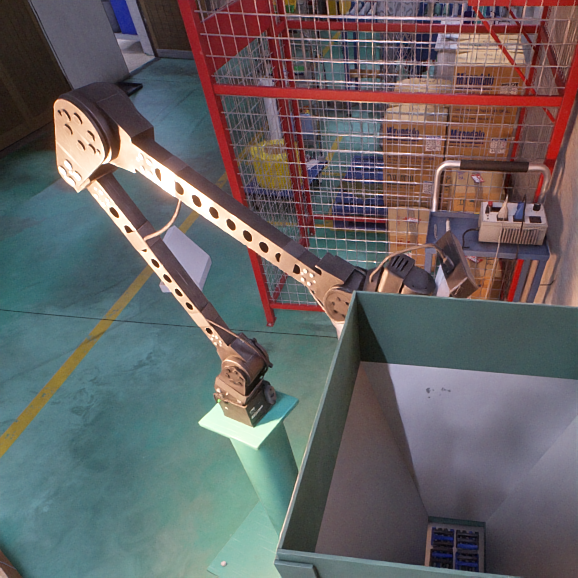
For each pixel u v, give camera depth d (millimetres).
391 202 2800
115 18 5646
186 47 5569
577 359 403
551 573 389
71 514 1703
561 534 396
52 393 2101
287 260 605
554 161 1613
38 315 2471
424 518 501
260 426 966
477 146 2589
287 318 2449
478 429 458
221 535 1647
